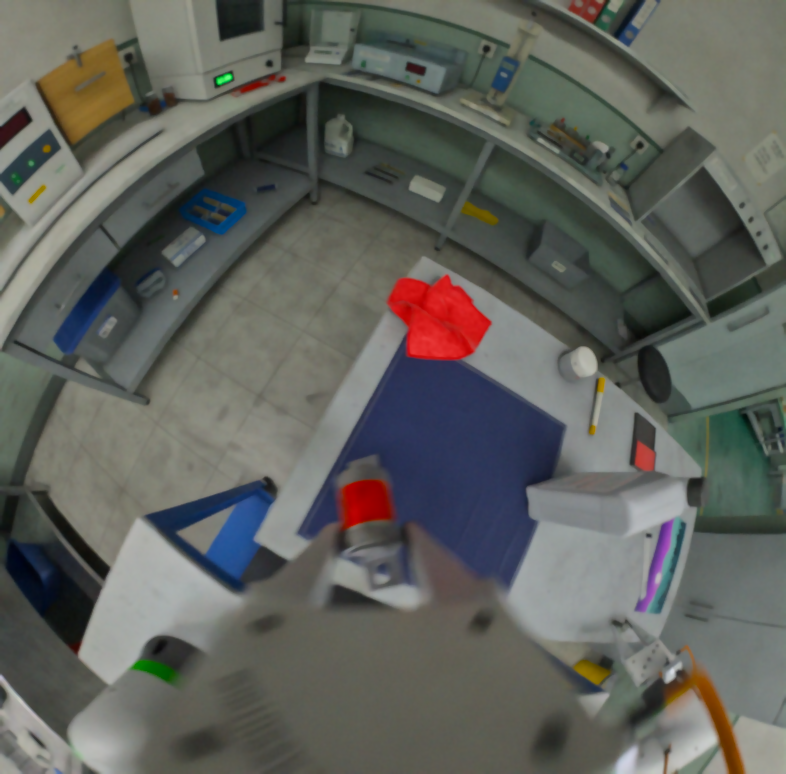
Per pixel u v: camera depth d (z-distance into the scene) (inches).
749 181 16.70
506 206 65.24
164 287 41.25
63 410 36.73
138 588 10.32
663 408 66.22
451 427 16.69
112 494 35.65
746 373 34.75
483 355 18.70
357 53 29.48
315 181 55.55
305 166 56.25
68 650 9.55
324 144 60.50
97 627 8.14
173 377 44.62
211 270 43.90
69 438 35.73
